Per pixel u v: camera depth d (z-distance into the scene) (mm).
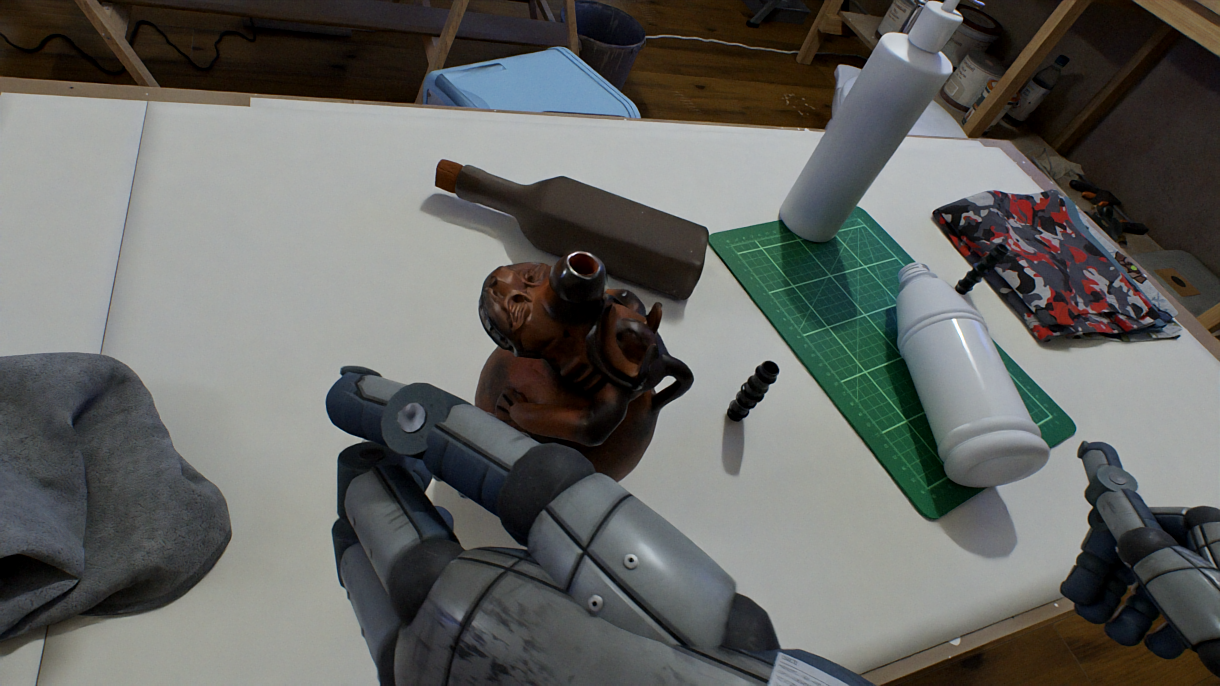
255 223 443
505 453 129
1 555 255
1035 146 2222
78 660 271
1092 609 318
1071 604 427
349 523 150
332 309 416
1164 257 1817
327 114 538
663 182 608
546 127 614
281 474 341
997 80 2097
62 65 1531
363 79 1821
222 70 1678
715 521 393
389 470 146
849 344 528
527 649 103
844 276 586
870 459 459
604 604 105
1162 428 575
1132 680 1257
